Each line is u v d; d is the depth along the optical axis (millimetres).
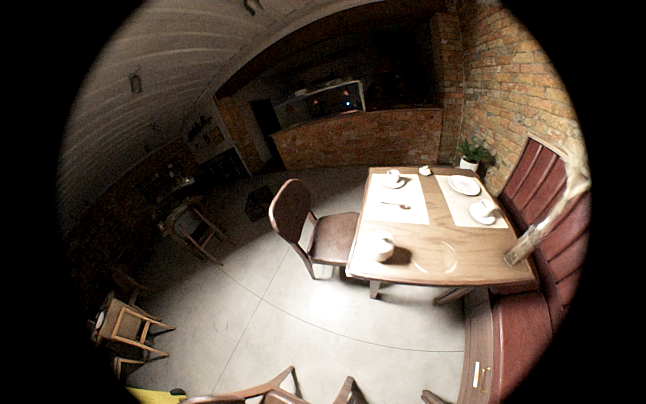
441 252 344
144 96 794
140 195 2604
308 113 4958
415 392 281
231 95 2472
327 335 743
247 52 1438
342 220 960
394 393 322
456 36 563
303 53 2624
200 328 832
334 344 682
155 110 1299
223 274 1368
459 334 436
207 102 2466
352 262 429
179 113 2205
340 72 3909
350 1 699
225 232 2035
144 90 712
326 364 578
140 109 925
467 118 1112
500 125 597
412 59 2421
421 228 437
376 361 525
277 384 338
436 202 497
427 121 1542
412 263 359
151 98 968
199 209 1318
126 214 2086
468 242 322
